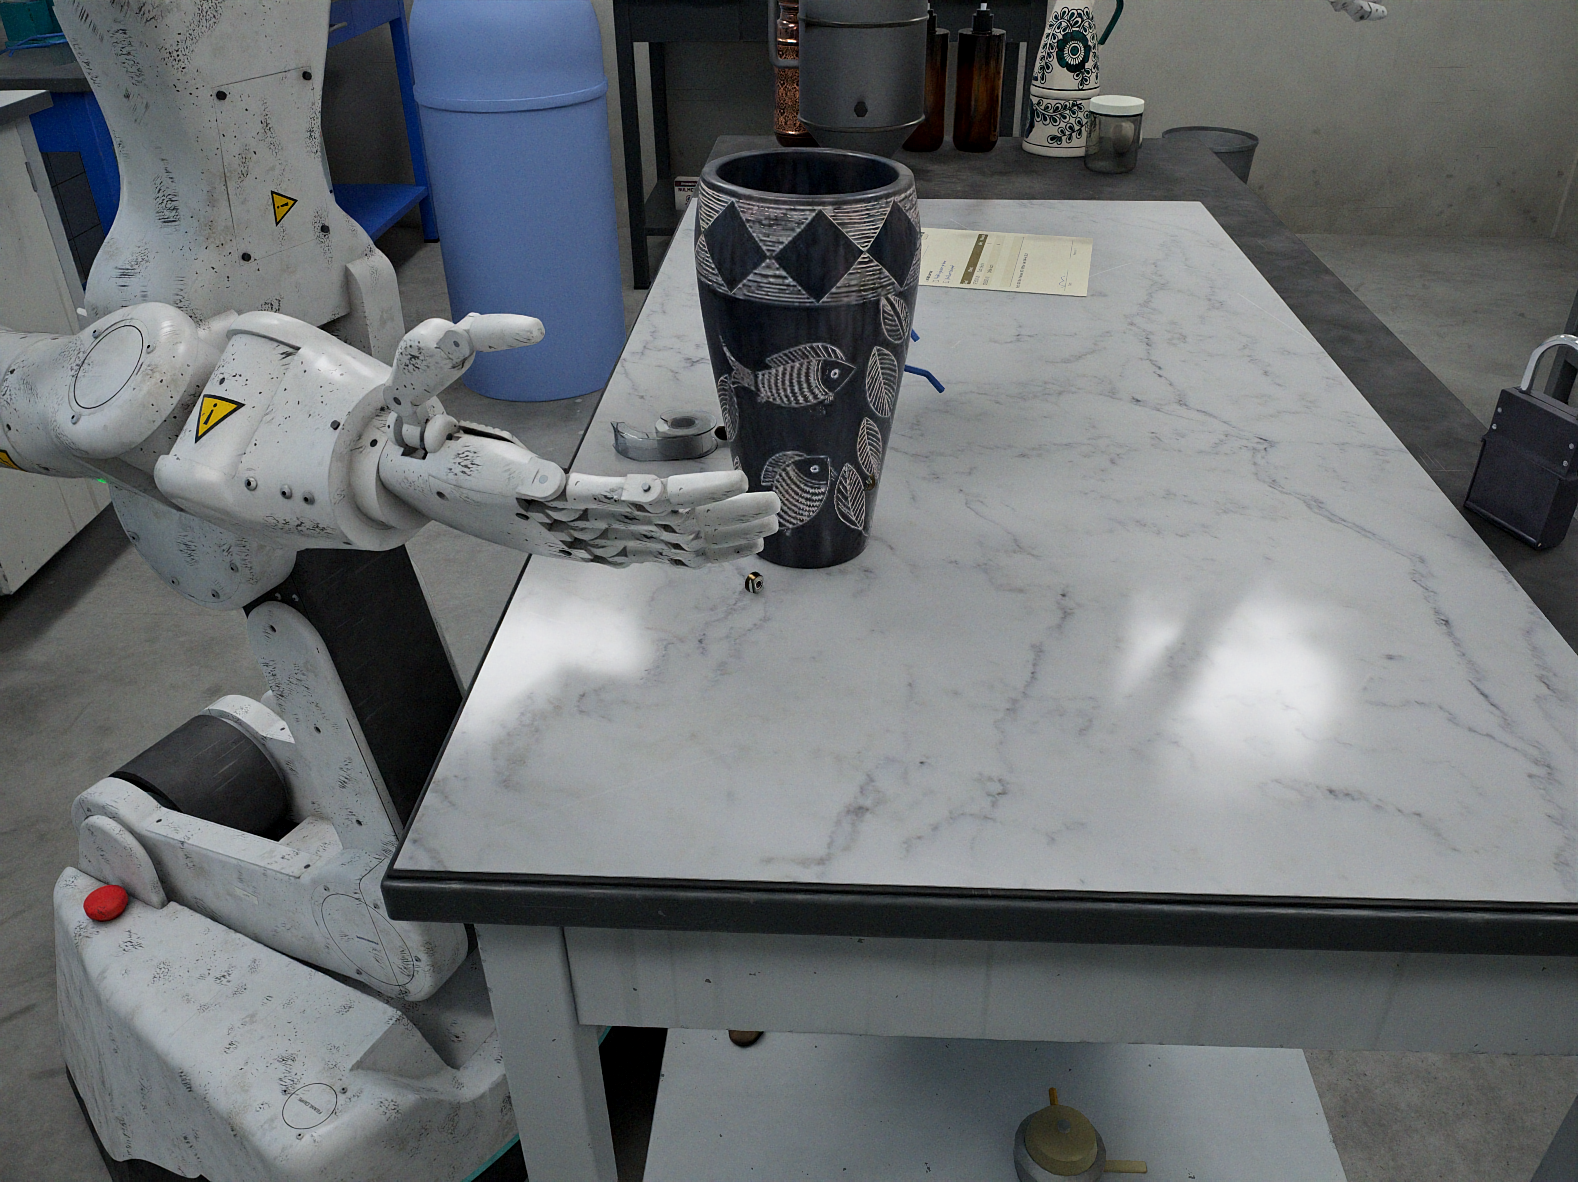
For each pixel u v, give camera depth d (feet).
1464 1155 4.658
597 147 9.973
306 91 2.802
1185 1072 4.227
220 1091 3.528
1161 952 2.130
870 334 2.389
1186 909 1.906
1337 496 2.997
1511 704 2.301
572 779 2.147
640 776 2.152
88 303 2.825
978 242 4.736
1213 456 3.185
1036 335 3.917
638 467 3.156
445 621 7.805
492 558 8.455
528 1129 2.451
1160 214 5.065
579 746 2.222
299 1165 3.363
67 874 4.242
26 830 6.221
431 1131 3.605
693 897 1.941
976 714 2.291
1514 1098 4.861
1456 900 1.894
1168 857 1.976
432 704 3.628
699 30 11.748
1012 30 11.611
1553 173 14.165
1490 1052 2.230
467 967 4.217
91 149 8.058
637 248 12.898
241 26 2.591
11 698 7.156
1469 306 12.549
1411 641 2.477
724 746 2.219
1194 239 4.772
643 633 2.524
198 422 1.855
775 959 2.187
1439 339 11.776
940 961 2.169
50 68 7.989
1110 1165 3.875
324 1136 3.401
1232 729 2.247
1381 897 1.898
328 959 3.897
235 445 1.834
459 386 10.976
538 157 9.620
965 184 5.501
